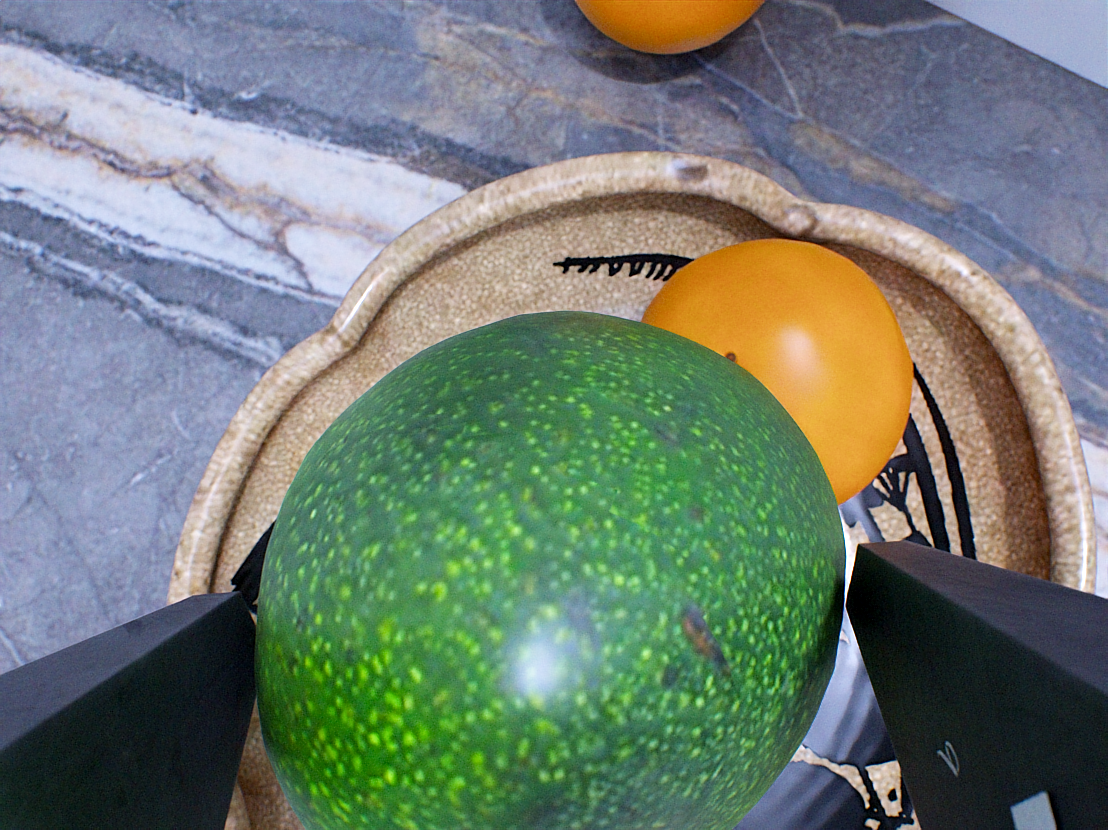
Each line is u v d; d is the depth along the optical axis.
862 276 0.221
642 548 0.082
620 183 0.251
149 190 0.324
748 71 0.305
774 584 0.088
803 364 0.206
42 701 0.069
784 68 0.304
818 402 0.206
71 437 0.314
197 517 0.248
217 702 0.094
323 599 0.085
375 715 0.079
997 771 0.070
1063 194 0.287
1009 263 0.286
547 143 0.310
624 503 0.084
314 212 0.316
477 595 0.079
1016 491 0.246
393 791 0.079
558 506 0.082
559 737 0.076
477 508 0.082
